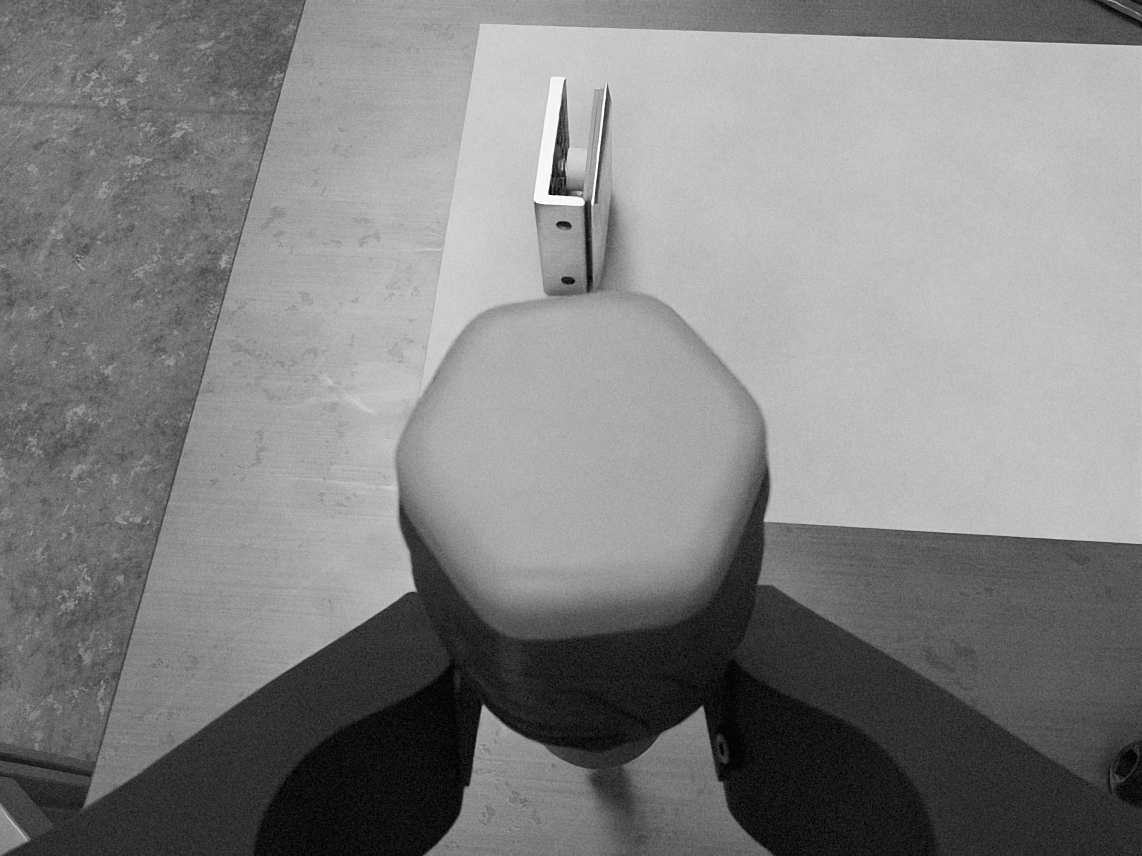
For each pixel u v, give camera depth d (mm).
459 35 385
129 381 1295
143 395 1285
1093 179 347
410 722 102
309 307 331
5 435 1264
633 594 61
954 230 338
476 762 266
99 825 82
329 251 341
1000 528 291
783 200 346
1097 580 284
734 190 348
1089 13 382
